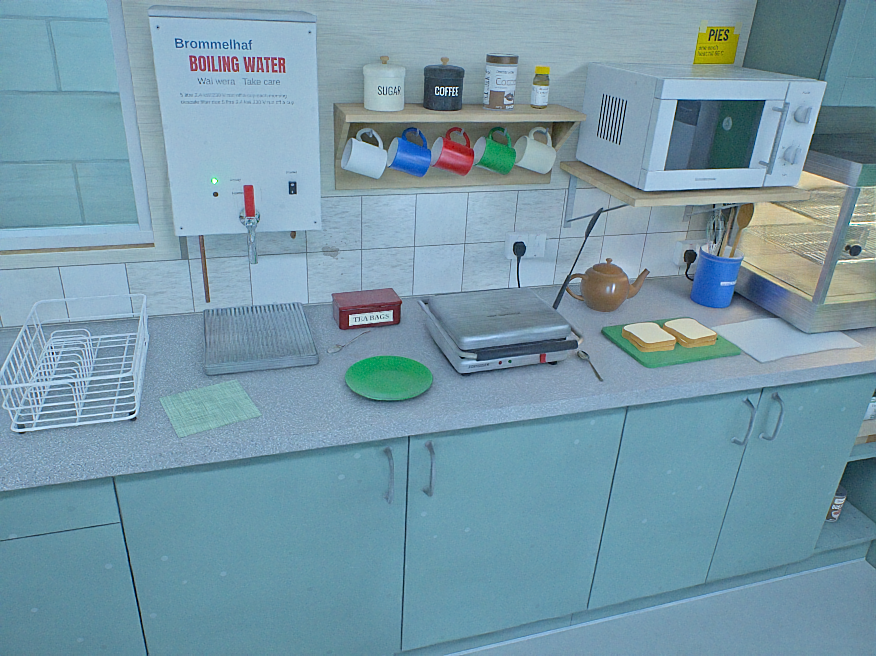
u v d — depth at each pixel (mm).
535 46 1814
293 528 1536
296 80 1490
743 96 1619
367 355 1695
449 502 1640
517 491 1690
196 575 1514
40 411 1381
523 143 1887
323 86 1702
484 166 1824
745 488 1948
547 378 1635
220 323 1751
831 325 1909
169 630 1559
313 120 1536
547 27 1802
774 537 2093
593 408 1590
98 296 1632
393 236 1929
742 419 1817
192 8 1447
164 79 1415
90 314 1777
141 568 1463
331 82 1704
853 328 1942
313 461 1473
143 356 1569
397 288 2003
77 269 1719
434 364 1670
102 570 1436
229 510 1464
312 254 1882
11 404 1431
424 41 1726
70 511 1355
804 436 1924
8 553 1355
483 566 1771
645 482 1813
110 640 1522
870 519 2364
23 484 1258
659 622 2136
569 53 1849
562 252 2115
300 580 1609
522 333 1610
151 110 1614
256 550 1532
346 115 1582
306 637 1695
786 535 2107
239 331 1717
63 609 1450
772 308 2012
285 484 1478
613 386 1616
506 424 1586
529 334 1616
